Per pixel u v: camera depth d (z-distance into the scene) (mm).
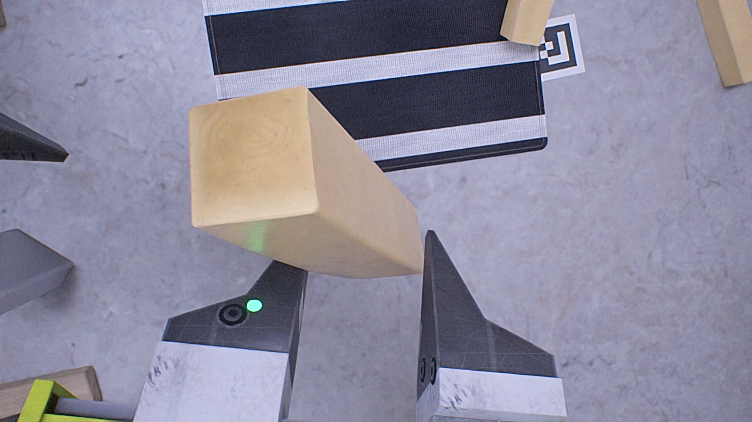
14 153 111
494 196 535
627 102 544
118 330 500
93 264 491
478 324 166
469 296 176
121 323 499
